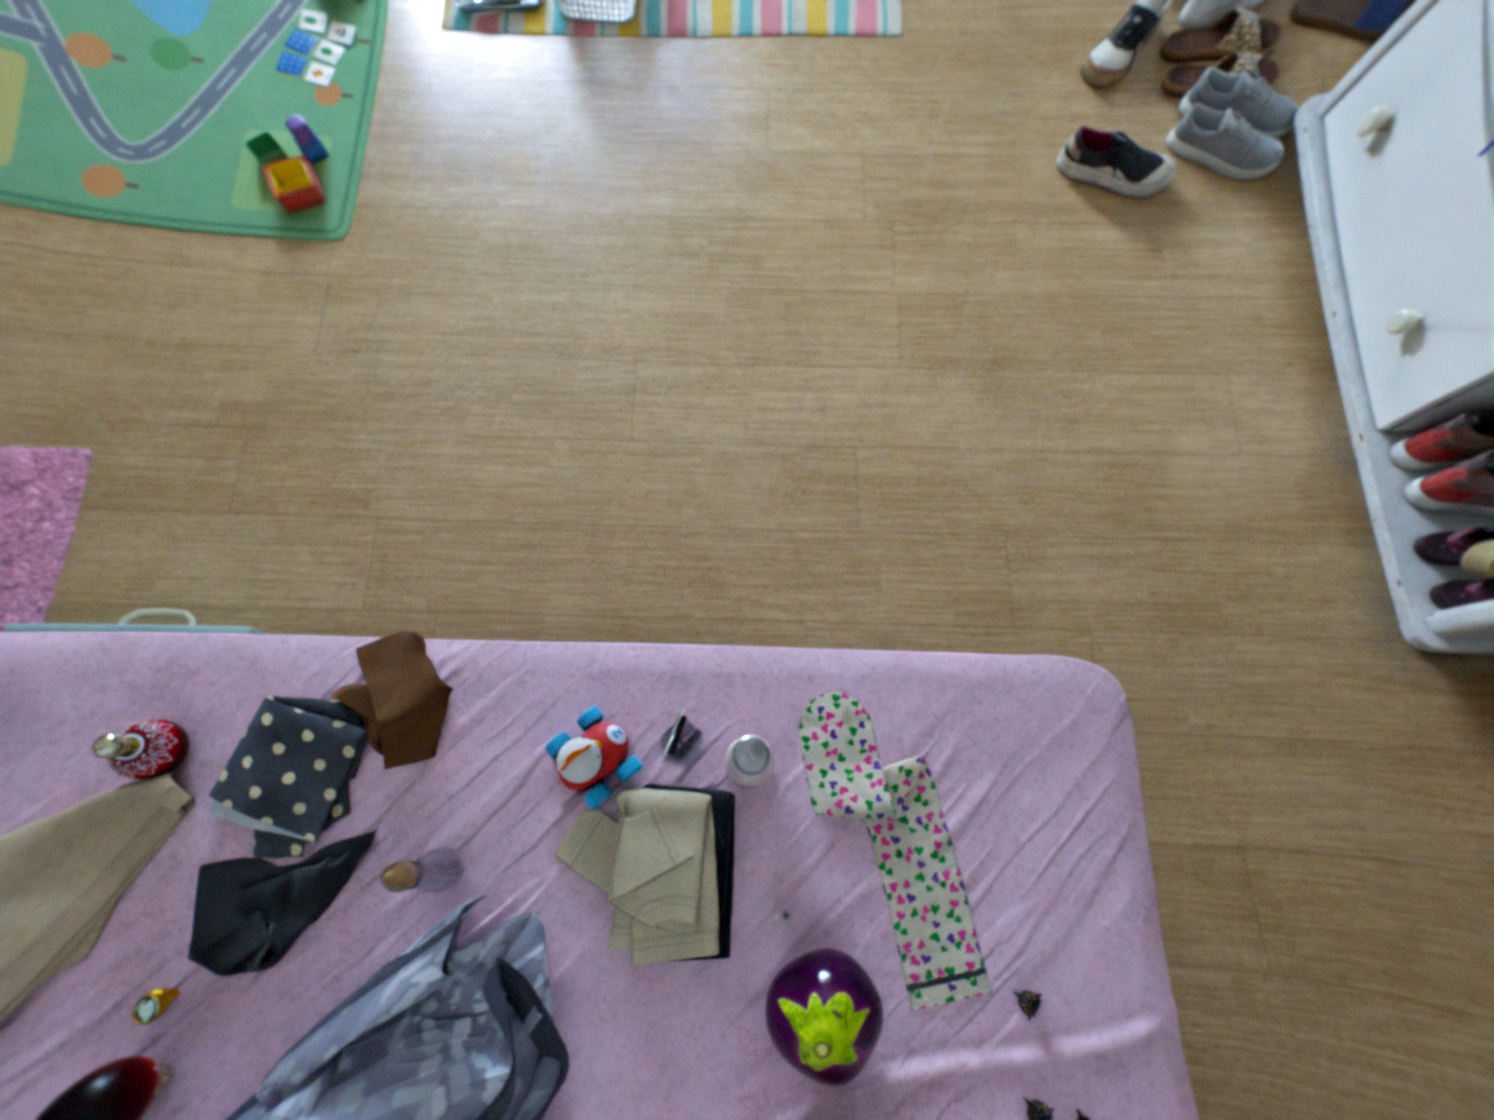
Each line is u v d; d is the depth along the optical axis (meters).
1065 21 2.009
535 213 1.826
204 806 0.891
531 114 1.915
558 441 1.649
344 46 1.961
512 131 1.898
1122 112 1.924
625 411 1.672
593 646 0.956
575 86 1.942
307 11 1.984
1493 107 1.489
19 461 1.613
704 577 1.559
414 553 1.570
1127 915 0.857
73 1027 0.832
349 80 1.931
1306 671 1.510
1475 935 1.385
